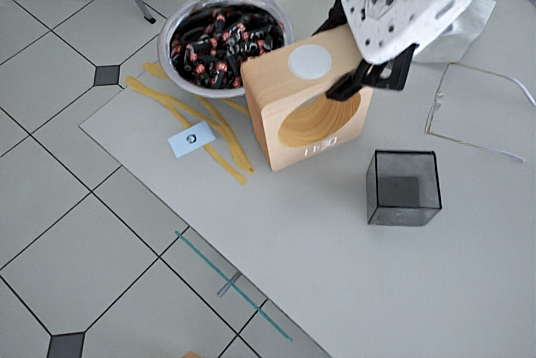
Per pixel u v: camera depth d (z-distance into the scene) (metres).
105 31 1.844
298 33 0.680
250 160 0.586
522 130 0.582
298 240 0.532
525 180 0.551
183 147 0.598
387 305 0.493
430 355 0.469
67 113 1.669
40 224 1.475
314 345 1.258
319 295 0.502
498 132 0.582
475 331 0.478
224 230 0.544
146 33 1.828
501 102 0.602
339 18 0.444
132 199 1.496
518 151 0.569
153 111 0.630
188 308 1.324
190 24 0.628
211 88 0.582
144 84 0.653
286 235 0.536
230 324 1.296
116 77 1.734
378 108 0.610
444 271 0.507
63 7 1.913
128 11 1.888
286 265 0.520
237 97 0.633
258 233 0.539
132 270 1.386
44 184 1.540
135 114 0.630
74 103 1.688
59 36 1.844
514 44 0.644
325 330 0.485
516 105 0.599
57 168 1.566
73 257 1.417
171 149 0.600
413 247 0.521
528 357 0.465
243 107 0.623
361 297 0.499
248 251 0.530
